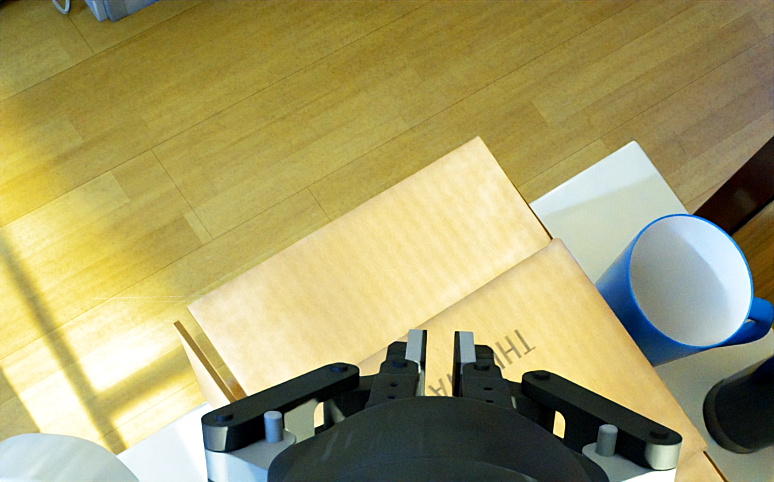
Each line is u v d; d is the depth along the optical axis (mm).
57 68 1344
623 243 622
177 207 1338
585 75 1490
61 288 1289
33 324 1274
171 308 1310
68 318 1283
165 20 1386
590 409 220
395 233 423
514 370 421
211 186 1352
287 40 1413
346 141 1400
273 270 410
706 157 1501
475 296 424
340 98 1411
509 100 1459
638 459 206
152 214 1330
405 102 1428
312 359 406
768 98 1541
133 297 1304
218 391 418
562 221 617
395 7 1454
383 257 420
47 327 1276
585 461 194
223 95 1380
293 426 224
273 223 1358
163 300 1310
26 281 1283
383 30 1444
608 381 428
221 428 204
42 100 1332
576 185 624
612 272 515
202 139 1362
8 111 1321
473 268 426
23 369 1261
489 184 434
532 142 1453
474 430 146
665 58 1521
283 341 405
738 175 625
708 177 1495
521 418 158
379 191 1395
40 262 1291
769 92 1543
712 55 1538
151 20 1382
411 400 158
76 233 1306
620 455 212
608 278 520
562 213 618
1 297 1273
